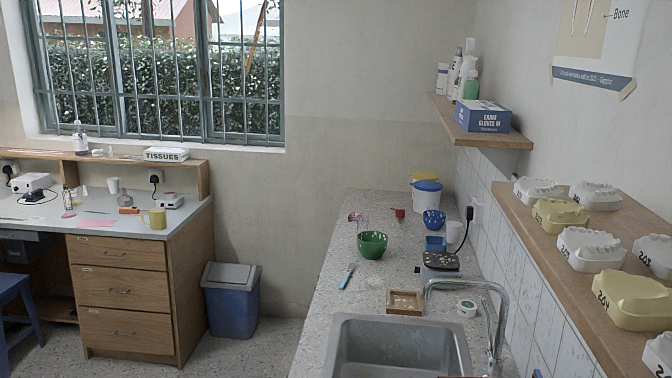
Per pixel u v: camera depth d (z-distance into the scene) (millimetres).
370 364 1498
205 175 2734
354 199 2515
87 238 2308
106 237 2294
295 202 2782
